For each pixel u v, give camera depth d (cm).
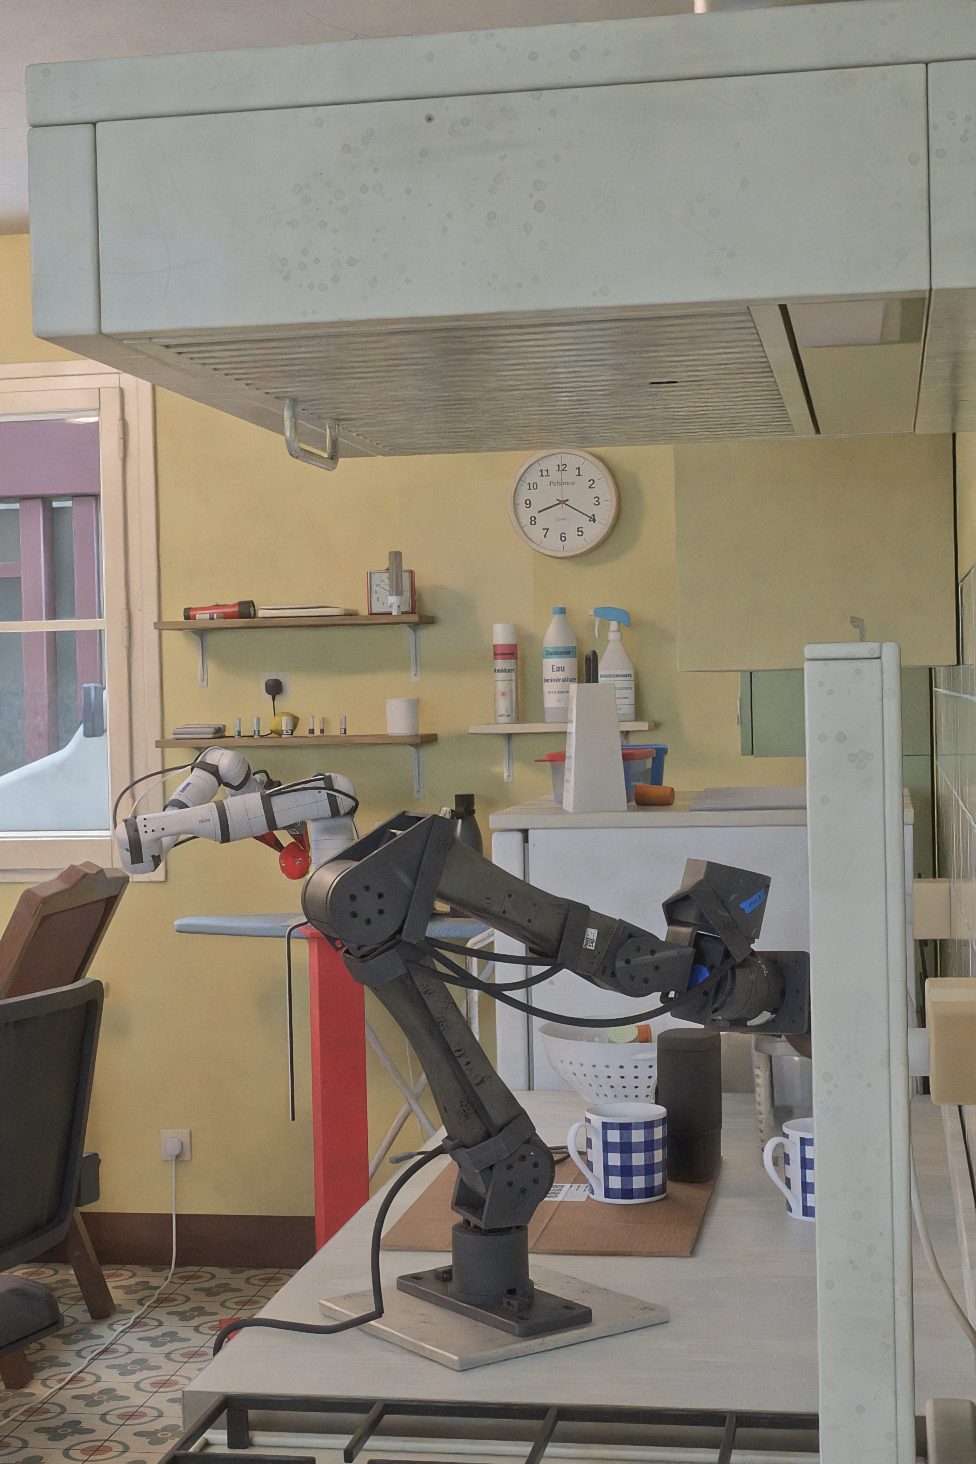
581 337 110.0
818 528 223.4
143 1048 549.0
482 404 135.2
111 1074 550.7
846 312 104.1
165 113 104.6
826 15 98.9
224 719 543.3
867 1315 102.8
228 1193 546.1
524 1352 175.8
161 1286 530.3
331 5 371.7
